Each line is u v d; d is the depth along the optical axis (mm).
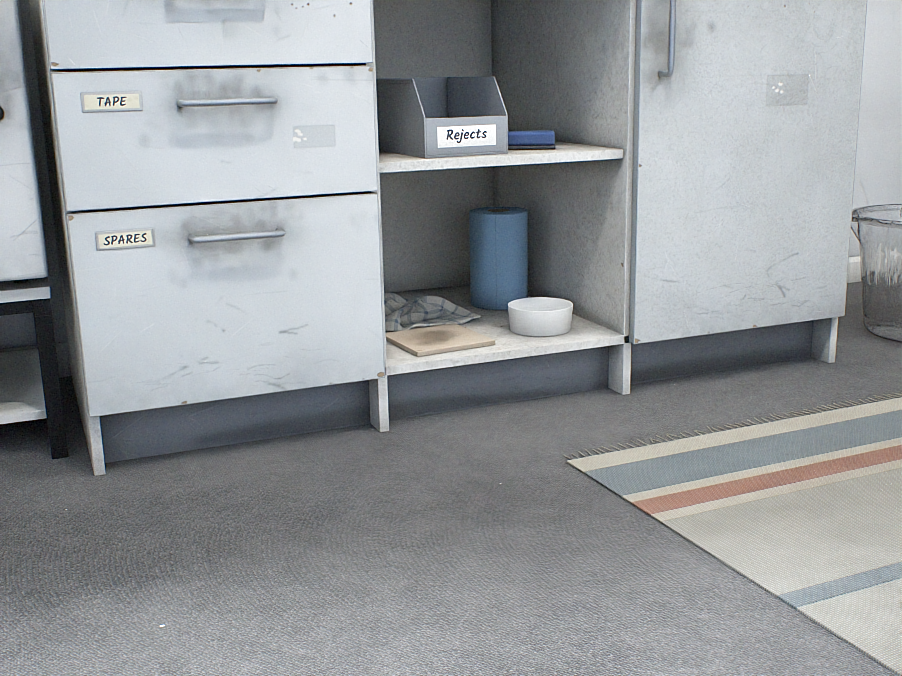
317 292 1618
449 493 1477
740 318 1939
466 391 1833
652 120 1775
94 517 1422
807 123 1899
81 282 1482
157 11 1441
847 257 2004
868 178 2773
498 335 1889
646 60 1745
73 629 1135
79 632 1129
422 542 1326
